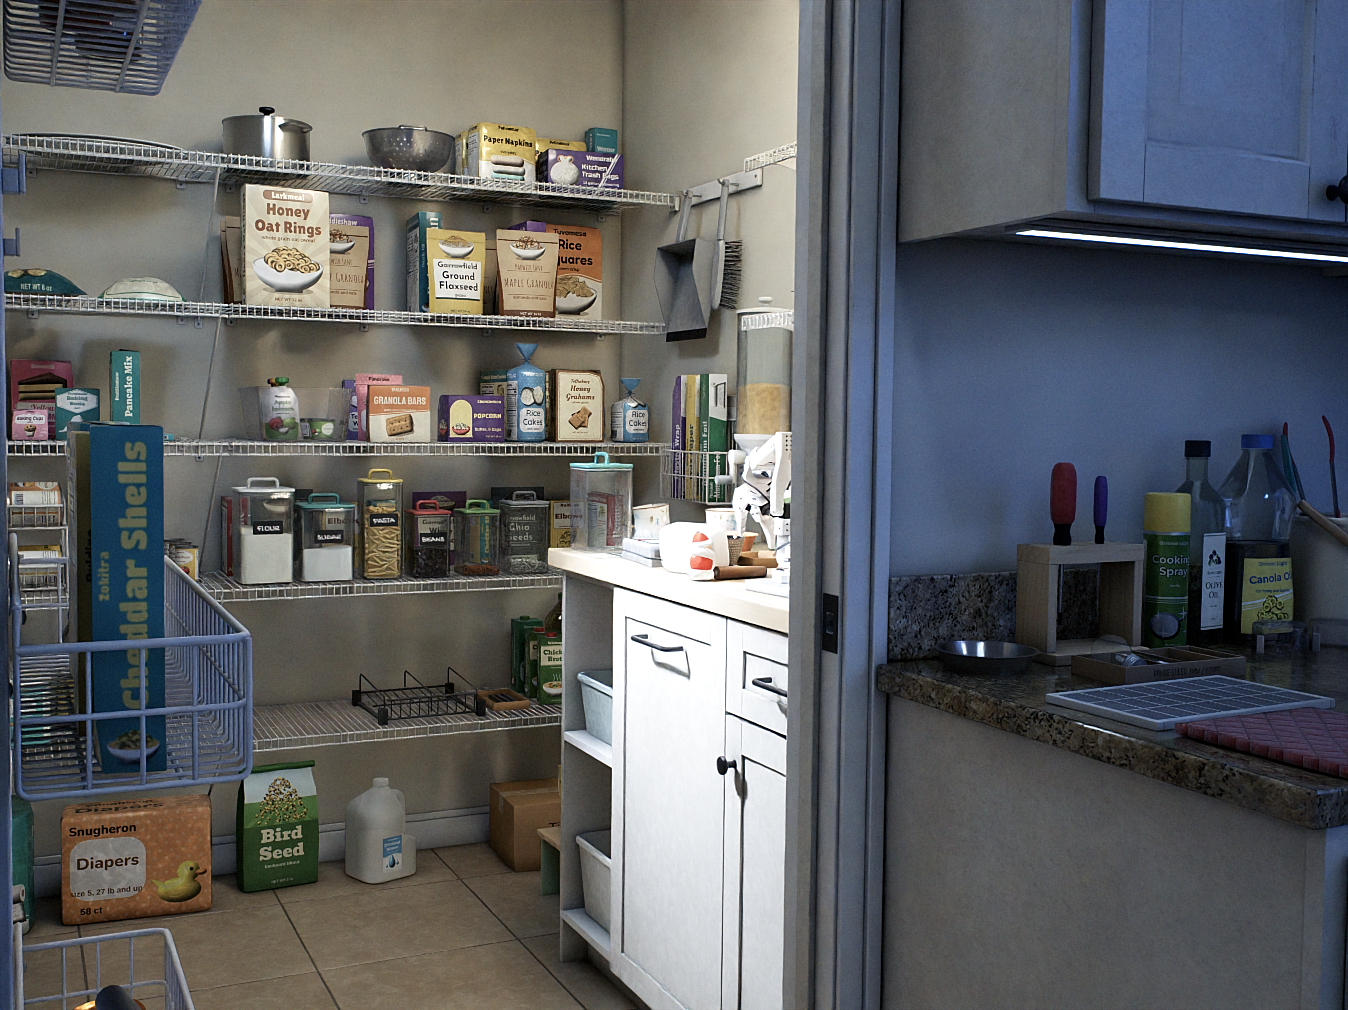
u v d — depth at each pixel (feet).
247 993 9.491
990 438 5.762
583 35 12.948
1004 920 4.924
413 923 10.830
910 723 5.423
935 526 5.666
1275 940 3.867
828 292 5.525
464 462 12.680
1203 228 5.275
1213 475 6.315
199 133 11.545
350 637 12.319
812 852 5.645
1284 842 3.835
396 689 12.181
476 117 12.551
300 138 11.157
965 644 5.575
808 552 5.619
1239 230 5.319
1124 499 6.095
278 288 10.744
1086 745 4.427
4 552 2.342
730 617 7.529
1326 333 6.578
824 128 5.482
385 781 11.931
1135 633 5.707
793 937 5.840
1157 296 6.112
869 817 5.547
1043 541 5.913
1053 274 5.857
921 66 5.303
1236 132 4.822
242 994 9.474
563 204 12.726
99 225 11.256
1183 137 4.729
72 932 10.581
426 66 12.331
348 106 12.057
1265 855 3.893
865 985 5.587
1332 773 3.803
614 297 13.227
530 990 9.593
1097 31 4.554
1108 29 4.530
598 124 13.061
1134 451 6.104
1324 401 6.597
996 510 5.796
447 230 11.603
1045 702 4.772
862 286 5.417
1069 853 4.616
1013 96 4.822
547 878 11.498
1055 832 4.676
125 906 10.814
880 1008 5.638
